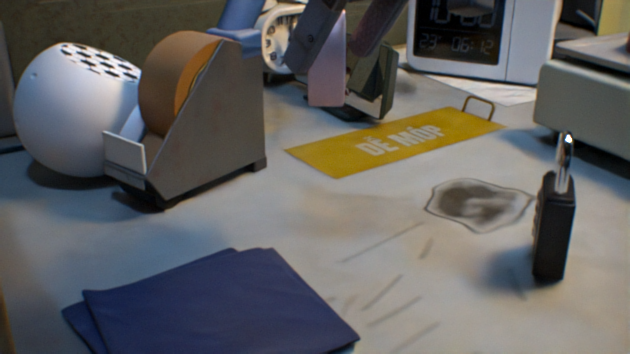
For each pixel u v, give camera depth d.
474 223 0.553
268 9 0.871
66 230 0.541
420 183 0.623
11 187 0.613
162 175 0.552
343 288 0.467
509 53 0.882
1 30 0.663
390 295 0.459
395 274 0.483
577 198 0.595
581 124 0.660
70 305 0.441
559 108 0.680
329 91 0.461
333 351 0.406
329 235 0.534
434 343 0.413
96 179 0.629
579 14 1.212
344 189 0.611
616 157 0.680
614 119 0.625
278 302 0.441
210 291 0.453
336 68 0.450
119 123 0.580
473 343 0.413
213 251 0.512
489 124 0.764
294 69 0.444
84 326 0.419
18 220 0.556
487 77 0.907
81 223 0.551
